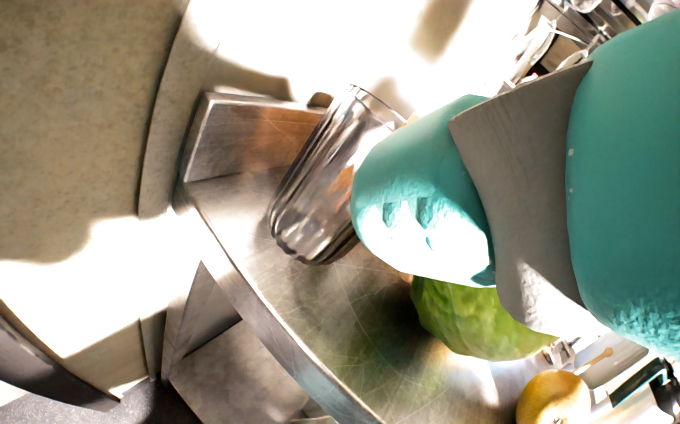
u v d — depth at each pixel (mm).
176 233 199
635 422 90
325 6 129
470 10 251
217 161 154
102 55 66
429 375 153
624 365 164
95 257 136
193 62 100
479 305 118
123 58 75
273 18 114
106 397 323
